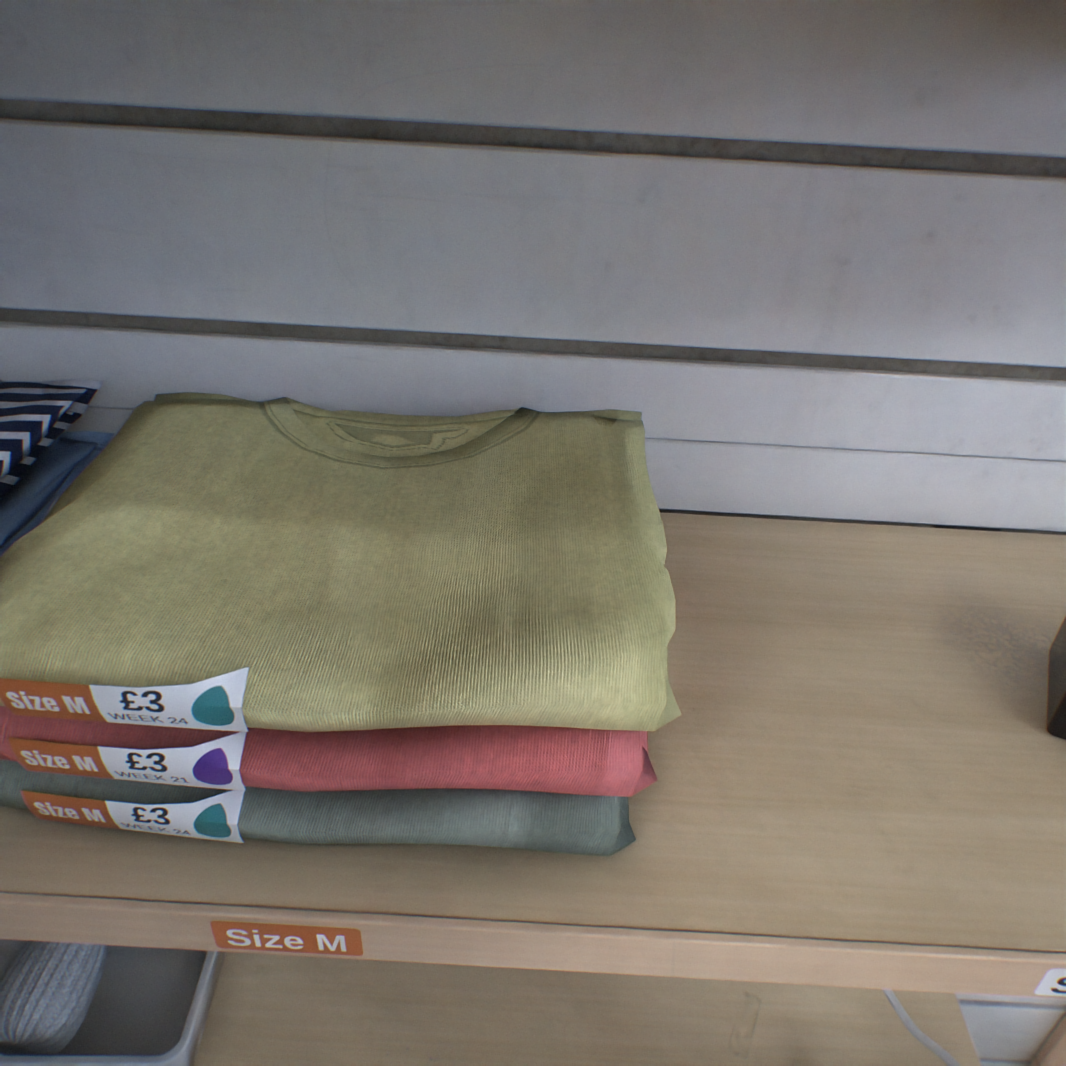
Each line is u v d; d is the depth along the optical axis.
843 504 0.510
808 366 0.469
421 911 0.294
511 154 0.410
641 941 0.289
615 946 0.292
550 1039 0.679
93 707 0.267
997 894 0.310
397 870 0.307
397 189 0.420
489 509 0.370
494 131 0.415
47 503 0.422
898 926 0.298
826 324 0.450
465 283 0.445
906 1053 0.683
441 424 0.449
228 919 0.290
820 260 0.432
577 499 0.374
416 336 0.474
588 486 0.383
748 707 0.381
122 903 0.290
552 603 0.306
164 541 0.332
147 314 0.459
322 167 0.416
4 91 0.402
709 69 0.387
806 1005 0.710
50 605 0.286
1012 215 0.418
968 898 0.308
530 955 0.296
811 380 0.468
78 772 0.290
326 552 0.341
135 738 0.286
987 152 0.403
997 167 0.417
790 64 0.385
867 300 0.443
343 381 0.477
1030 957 0.289
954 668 0.409
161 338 0.466
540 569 0.328
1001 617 0.443
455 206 0.424
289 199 0.424
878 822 0.333
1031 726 0.380
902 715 0.382
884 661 0.411
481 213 0.425
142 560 0.320
